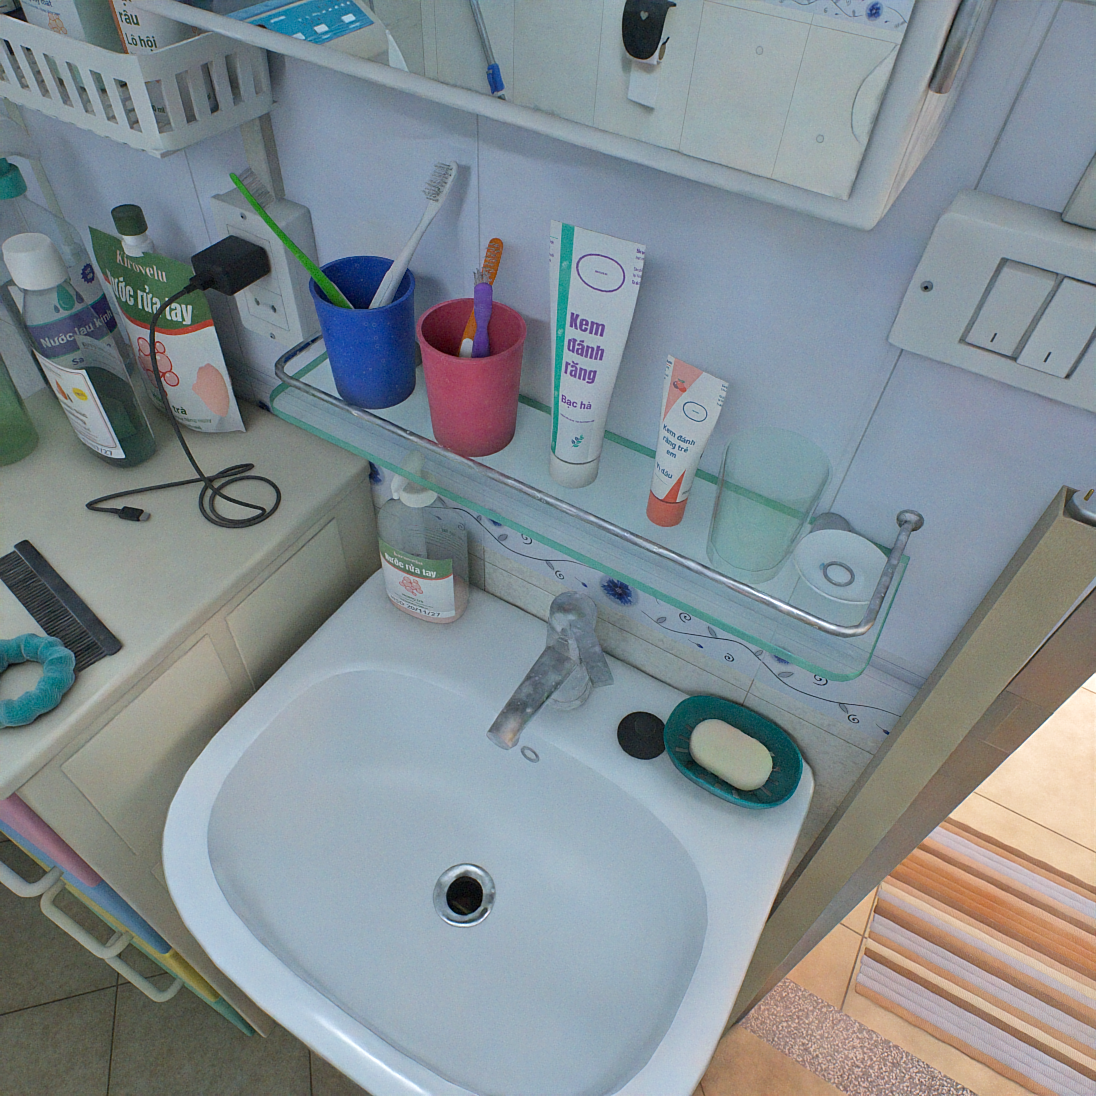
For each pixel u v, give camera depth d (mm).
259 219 646
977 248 394
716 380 486
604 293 492
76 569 732
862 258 462
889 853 825
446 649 843
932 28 269
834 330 498
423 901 814
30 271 670
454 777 891
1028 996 1430
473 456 612
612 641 839
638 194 507
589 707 806
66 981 1371
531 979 772
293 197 665
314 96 588
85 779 679
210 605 721
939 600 588
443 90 376
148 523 772
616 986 764
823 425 544
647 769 766
